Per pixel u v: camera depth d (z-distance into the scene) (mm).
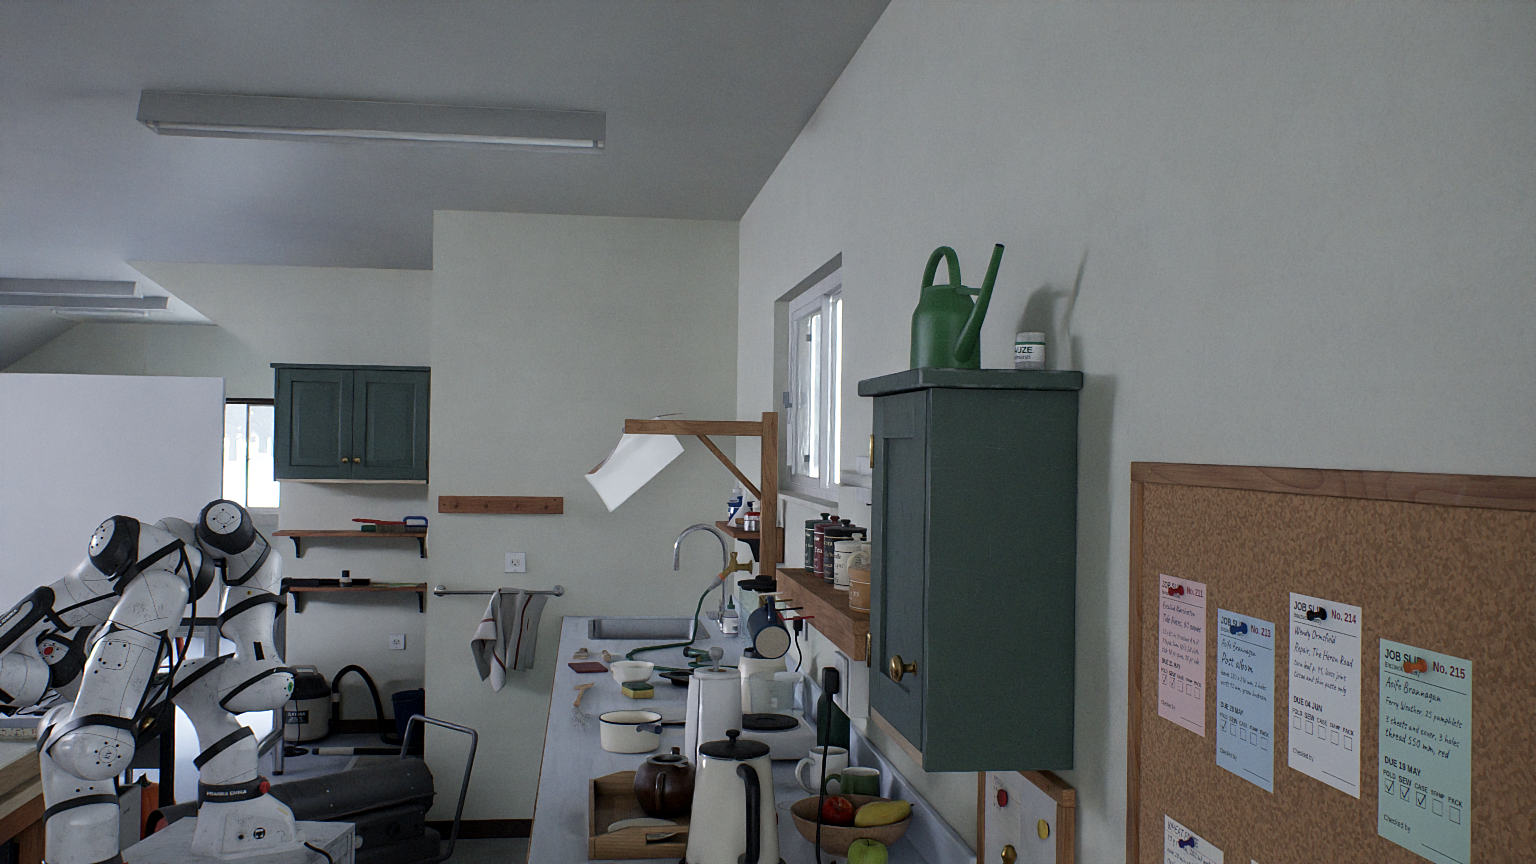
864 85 3029
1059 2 1764
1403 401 1004
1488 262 912
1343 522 1054
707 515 5524
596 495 5464
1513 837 856
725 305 5542
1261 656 1177
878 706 1897
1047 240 1795
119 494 5177
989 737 1649
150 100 3568
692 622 5383
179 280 7162
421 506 7320
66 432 5155
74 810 2181
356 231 5988
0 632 2376
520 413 5426
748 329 5176
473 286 5406
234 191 5048
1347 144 1084
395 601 7297
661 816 2523
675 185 4798
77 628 2584
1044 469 1661
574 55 3194
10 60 3310
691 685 2795
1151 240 1461
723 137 4031
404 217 5586
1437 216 967
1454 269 947
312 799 4311
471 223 5407
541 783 2792
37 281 7995
